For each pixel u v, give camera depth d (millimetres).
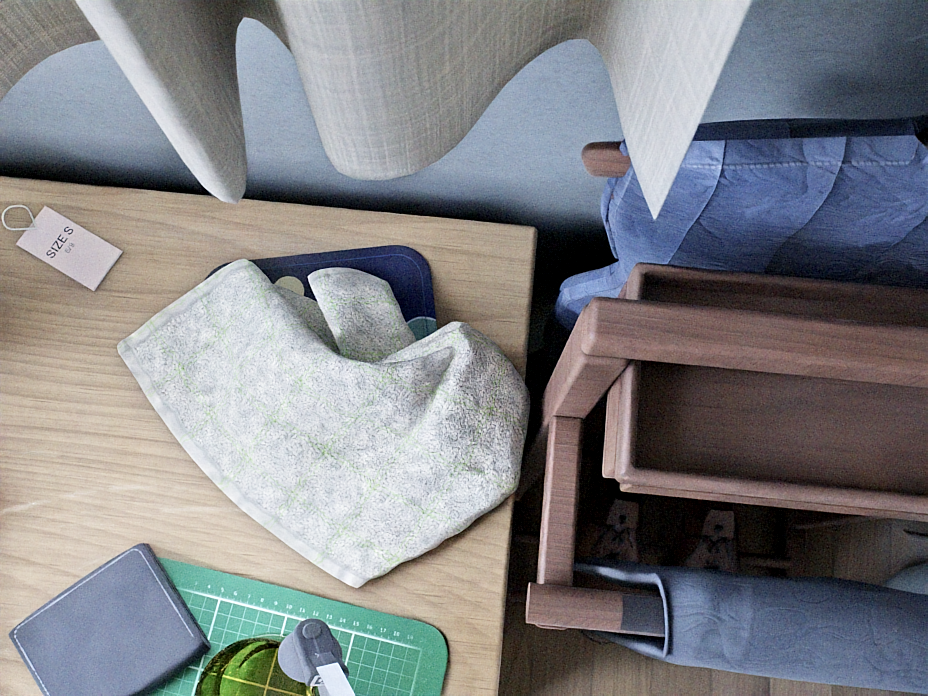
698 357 504
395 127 419
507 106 669
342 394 709
